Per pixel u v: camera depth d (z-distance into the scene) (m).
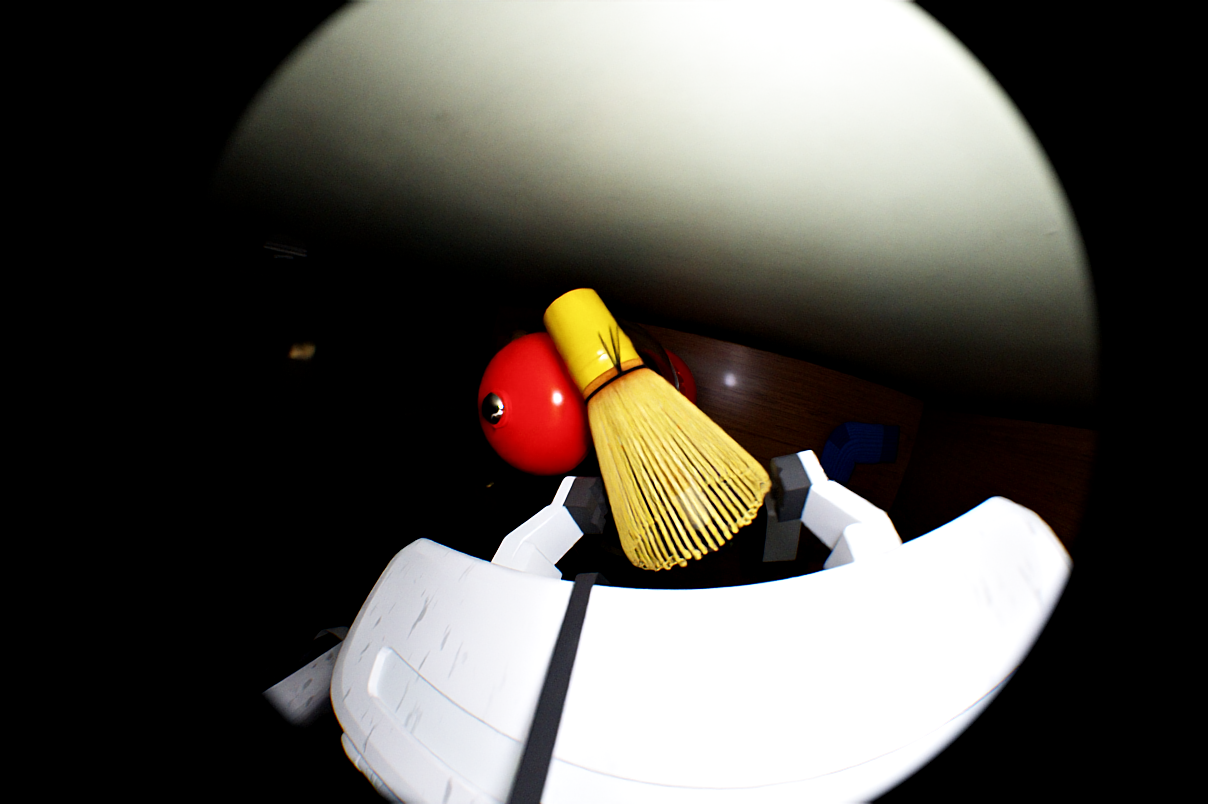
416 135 0.052
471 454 1.826
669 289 0.239
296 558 0.710
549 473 0.139
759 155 0.056
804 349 0.301
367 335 1.326
